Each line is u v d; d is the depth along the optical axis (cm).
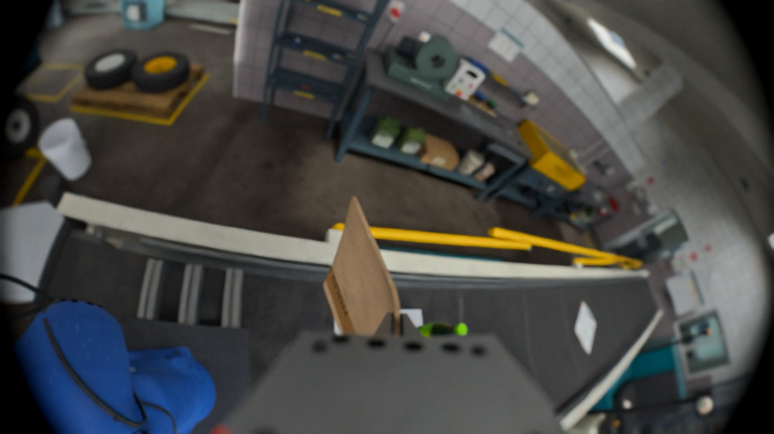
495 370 6.8
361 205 204.4
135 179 121.2
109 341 11.8
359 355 7.9
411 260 74.4
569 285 127.5
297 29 157.8
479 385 6.1
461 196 277.0
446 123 259.9
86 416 6.4
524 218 326.9
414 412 5.1
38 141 75.6
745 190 133.1
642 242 452.4
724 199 211.5
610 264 458.0
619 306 154.6
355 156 231.5
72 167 86.3
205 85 190.6
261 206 162.5
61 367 6.5
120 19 170.4
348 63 160.3
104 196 103.4
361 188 214.0
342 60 161.4
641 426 198.1
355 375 6.7
